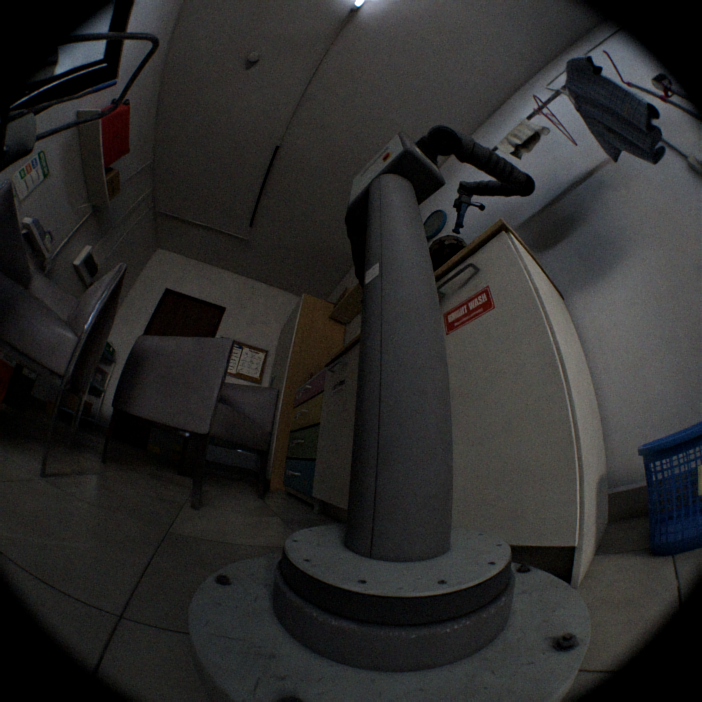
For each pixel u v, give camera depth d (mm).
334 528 357
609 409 497
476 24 568
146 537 306
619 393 477
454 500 461
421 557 210
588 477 272
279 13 614
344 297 2361
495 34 595
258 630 131
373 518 246
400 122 1539
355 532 253
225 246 2946
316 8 606
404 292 388
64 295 634
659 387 345
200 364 922
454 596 129
